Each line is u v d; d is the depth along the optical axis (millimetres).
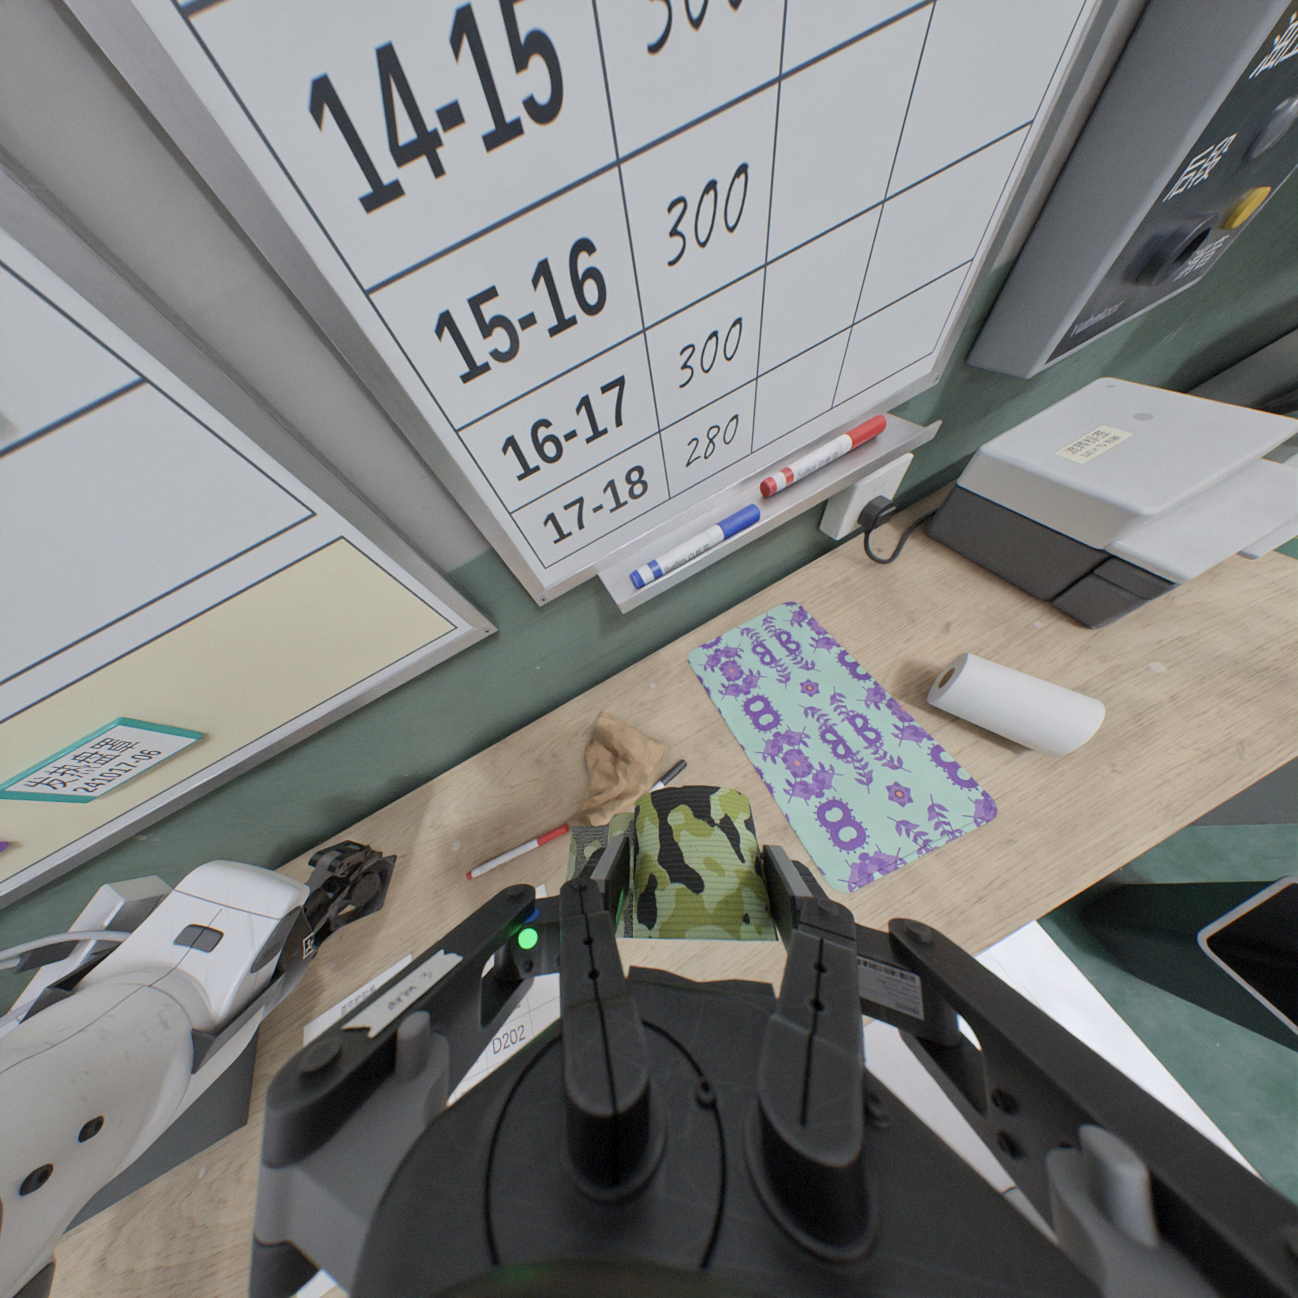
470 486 230
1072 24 194
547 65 134
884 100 183
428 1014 61
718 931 106
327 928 347
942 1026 72
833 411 326
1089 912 863
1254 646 349
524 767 485
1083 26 197
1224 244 315
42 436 145
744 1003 63
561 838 426
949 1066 68
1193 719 333
